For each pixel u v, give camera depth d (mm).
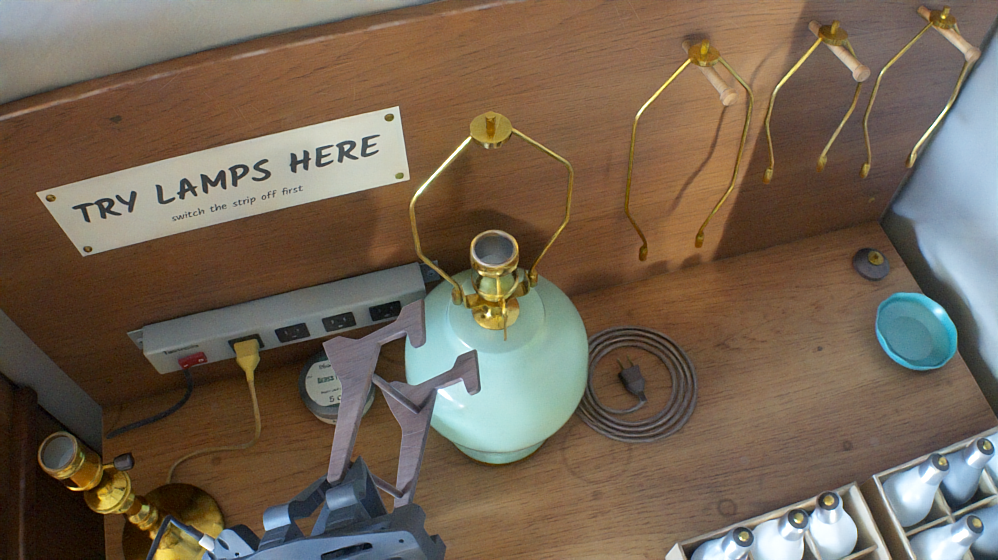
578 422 862
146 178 605
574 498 813
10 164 550
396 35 560
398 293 782
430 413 570
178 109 559
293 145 622
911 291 946
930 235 961
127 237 655
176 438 859
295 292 786
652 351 906
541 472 831
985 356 898
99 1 488
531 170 732
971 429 836
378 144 648
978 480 737
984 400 855
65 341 754
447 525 800
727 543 681
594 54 628
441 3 562
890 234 1050
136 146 576
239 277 748
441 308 696
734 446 840
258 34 551
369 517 435
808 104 756
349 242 749
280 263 747
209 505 804
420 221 752
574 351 689
